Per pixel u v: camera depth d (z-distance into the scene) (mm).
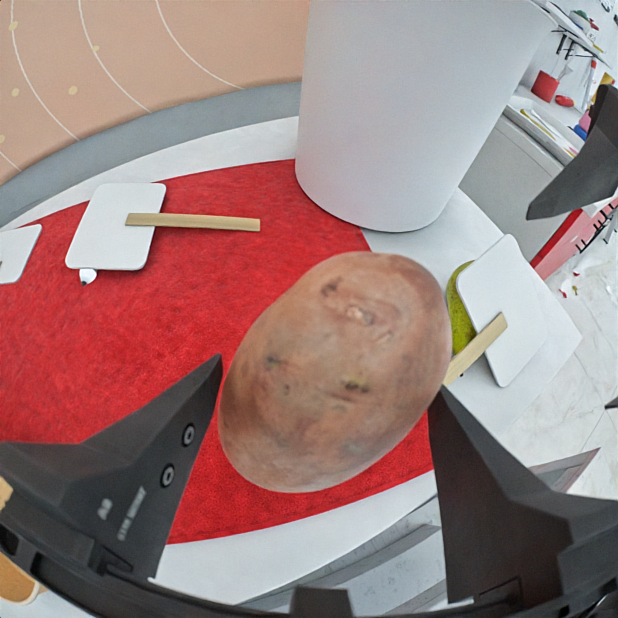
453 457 90
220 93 455
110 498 51
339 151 291
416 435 256
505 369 286
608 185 103
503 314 277
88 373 244
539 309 296
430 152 262
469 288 267
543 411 1067
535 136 523
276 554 198
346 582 496
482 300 272
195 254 321
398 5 151
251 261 325
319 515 219
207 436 236
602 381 1167
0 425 194
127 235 298
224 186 378
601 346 1275
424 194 313
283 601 480
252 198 372
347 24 184
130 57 315
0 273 272
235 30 365
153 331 274
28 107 262
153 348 266
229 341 279
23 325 252
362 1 160
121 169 392
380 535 638
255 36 392
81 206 344
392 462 242
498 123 563
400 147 261
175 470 82
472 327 287
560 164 496
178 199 360
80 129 359
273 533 207
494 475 68
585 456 317
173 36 324
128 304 284
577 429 1032
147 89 380
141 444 66
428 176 290
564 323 344
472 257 374
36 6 132
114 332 268
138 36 293
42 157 346
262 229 348
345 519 219
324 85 247
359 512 223
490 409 277
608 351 1266
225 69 420
